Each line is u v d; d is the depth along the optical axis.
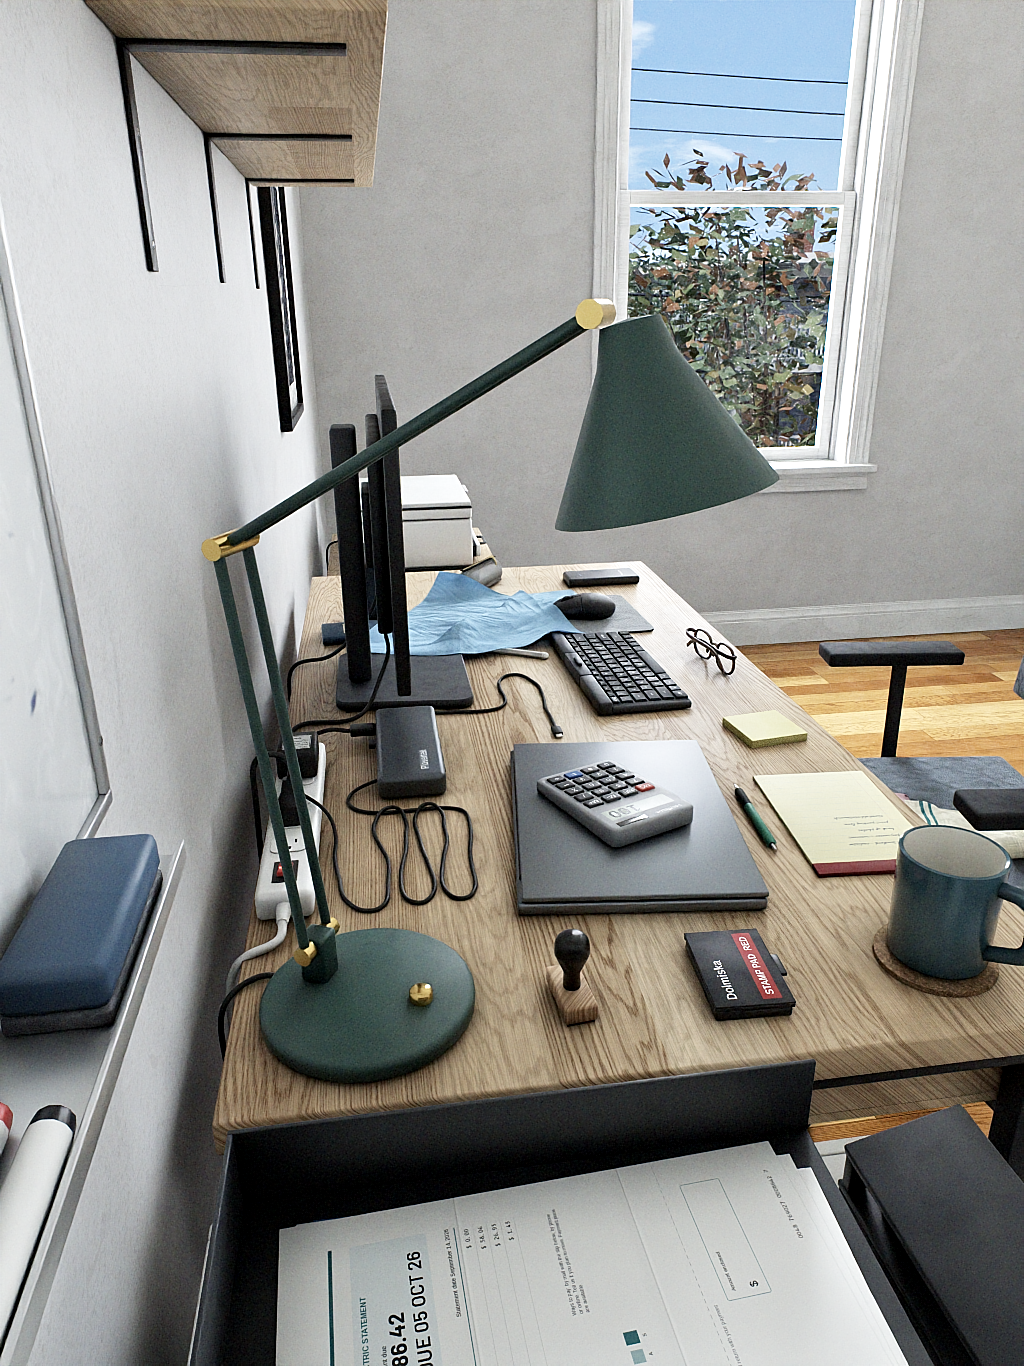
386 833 0.986
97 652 0.571
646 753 1.106
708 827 0.949
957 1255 0.529
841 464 3.515
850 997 0.747
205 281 1.058
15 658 0.412
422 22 2.843
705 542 3.566
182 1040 0.722
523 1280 0.483
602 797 0.968
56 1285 0.444
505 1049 0.698
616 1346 0.452
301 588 2.080
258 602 0.658
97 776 0.515
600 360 0.499
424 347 3.173
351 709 1.279
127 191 0.722
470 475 3.348
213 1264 0.442
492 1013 0.734
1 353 0.419
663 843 0.921
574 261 3.145
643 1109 0.546
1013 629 3.878
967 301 3.384
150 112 0.824
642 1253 0.496
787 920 0.840
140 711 0.662
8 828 0.393
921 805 1.557
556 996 0.734
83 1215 0.486
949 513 3.669
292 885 0.698
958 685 3.322
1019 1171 0.803
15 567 0.419
